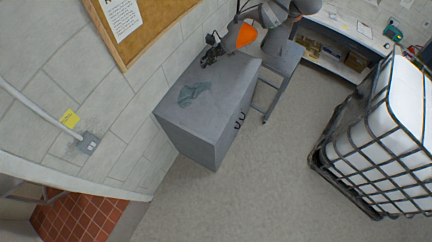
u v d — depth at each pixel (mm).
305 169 1787
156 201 1659
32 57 345
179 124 1045
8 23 243
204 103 1107
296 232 1500
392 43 1578
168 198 1675
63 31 401
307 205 1615
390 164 950
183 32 998
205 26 1194
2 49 255
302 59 2520
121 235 1480
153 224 1554
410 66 988
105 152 824
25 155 413
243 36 872
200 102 1111
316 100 2183
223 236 1512
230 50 954
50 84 435
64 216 1515
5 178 964
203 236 1513
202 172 1797
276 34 1200
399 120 786
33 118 413
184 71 1227
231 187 1727
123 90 778
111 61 638
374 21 1711
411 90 871
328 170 1676
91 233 1465
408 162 811
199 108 1092
